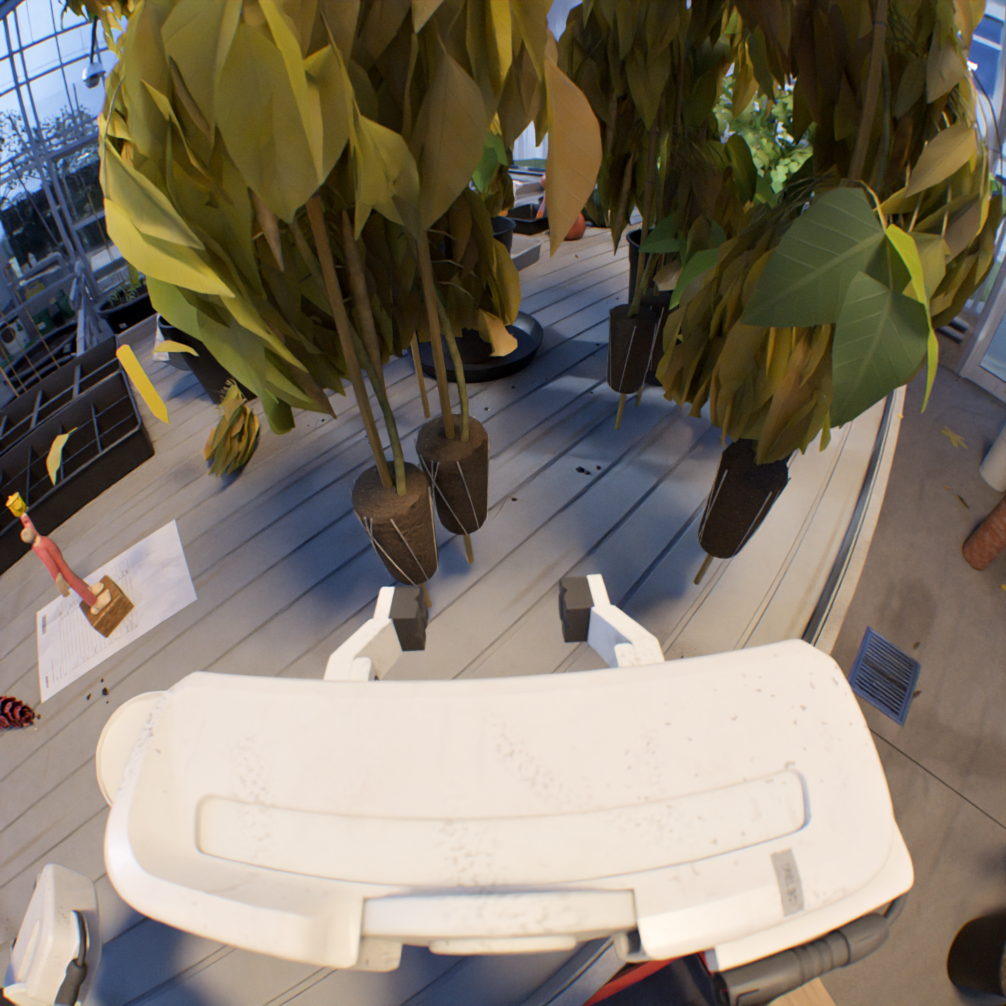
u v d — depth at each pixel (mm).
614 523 537
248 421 656
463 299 322
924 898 562
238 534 548
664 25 212
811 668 103
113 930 211
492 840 80
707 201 343
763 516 320
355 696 109
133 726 296
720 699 101
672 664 113
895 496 1494
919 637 1085
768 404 221
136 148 94
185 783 83
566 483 584
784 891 58
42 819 269
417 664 429
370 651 136
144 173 104
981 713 858
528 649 436
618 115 338
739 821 76
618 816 82
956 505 1434
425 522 318
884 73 111
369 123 109
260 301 168
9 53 1496
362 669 125
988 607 1095
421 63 106
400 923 57
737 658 111
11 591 477
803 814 73
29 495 563
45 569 508
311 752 95
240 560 519
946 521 1383
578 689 108
